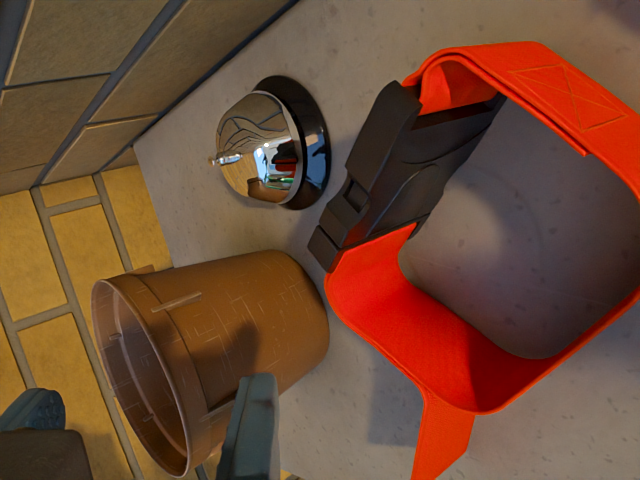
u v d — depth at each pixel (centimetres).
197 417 27.6
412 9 23.3
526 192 21.8
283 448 46.4
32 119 35.1
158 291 29.8
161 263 68.5
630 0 16.7
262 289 32.7
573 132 14.6
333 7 26.8
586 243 20.4
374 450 35.7
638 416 20.6
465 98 19.2
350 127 28.4
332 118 29.3
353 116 28.0
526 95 15.2
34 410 15.3
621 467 21.8
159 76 35.2
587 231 20.3
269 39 31.4
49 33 23.2
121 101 38.2
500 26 20.5
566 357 16.8
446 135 20.1
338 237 21.6
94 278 63.4
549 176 20.8
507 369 23.4
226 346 29.5
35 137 39.6
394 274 27.6
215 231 44.1
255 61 33.1
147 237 67.8
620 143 15.2
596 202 19.7
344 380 36.0
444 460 26.9
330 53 27.9
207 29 29.5
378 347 24.1
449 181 24.5
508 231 23.0
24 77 27.2
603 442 22.2
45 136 40.3
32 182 56.7
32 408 15.3
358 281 26.0
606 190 19.2
